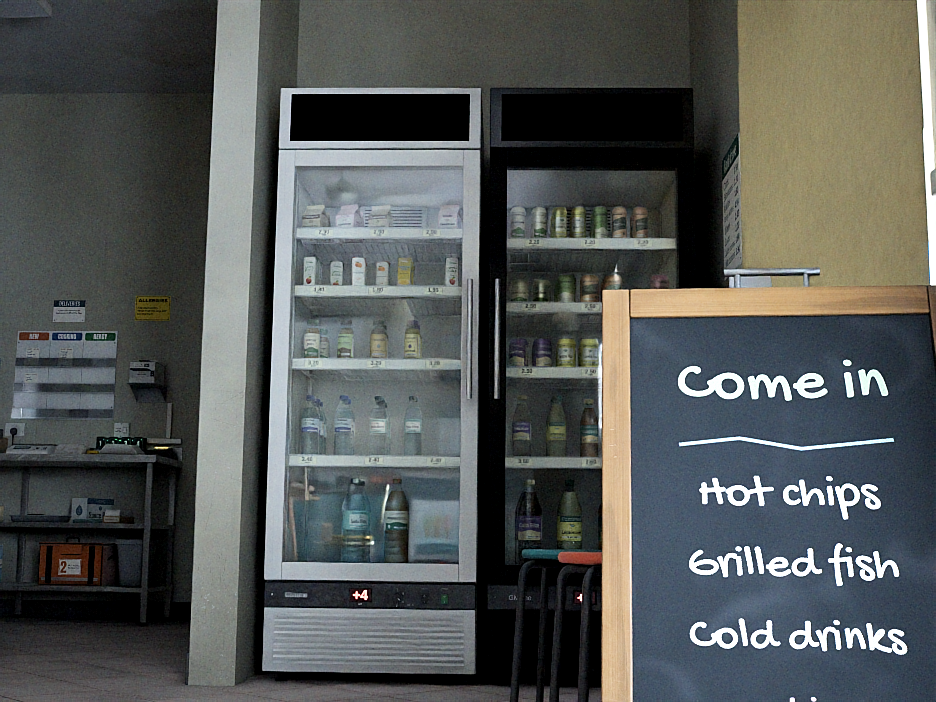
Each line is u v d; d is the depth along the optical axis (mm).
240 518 3931
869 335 1697
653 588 1595
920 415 1641
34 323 7132
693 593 1585
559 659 2358
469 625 3918
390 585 3943
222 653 3868
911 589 1551
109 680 3944
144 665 4419
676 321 1744
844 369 1682
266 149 4321
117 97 7325
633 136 4136
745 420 1671
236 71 4158
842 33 2603
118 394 7053
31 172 7271
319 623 3934
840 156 2617
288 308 4084
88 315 7129
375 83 4924
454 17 4955
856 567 1571
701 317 1742
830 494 1614
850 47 2542
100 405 7034
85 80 7124
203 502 3942
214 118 4136
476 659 3956
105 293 7145
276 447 4015
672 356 1723
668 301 1752
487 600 3927
